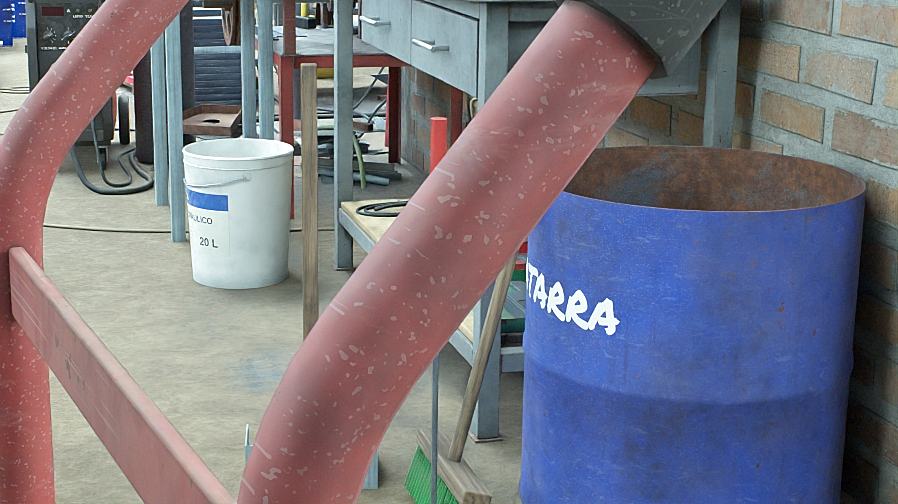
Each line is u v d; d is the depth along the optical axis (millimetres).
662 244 2362
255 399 3229
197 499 369
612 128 3787
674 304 2379
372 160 5869
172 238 4554
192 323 3754
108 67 589
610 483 2491
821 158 2813
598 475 2502
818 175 2752
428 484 2649
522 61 320
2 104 7069
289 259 4378
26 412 606
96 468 2848
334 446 306
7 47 9220
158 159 4998
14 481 612
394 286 307
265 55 4496
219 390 3280
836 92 2741
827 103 2782
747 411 2420
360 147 5449
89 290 4028
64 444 2963
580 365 2486
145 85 5650
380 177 5402
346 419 305
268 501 307
